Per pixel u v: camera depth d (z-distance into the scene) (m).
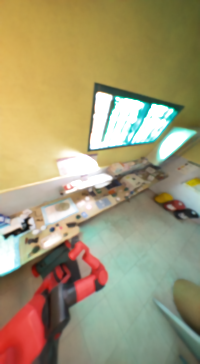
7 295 1.142
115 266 1.469
